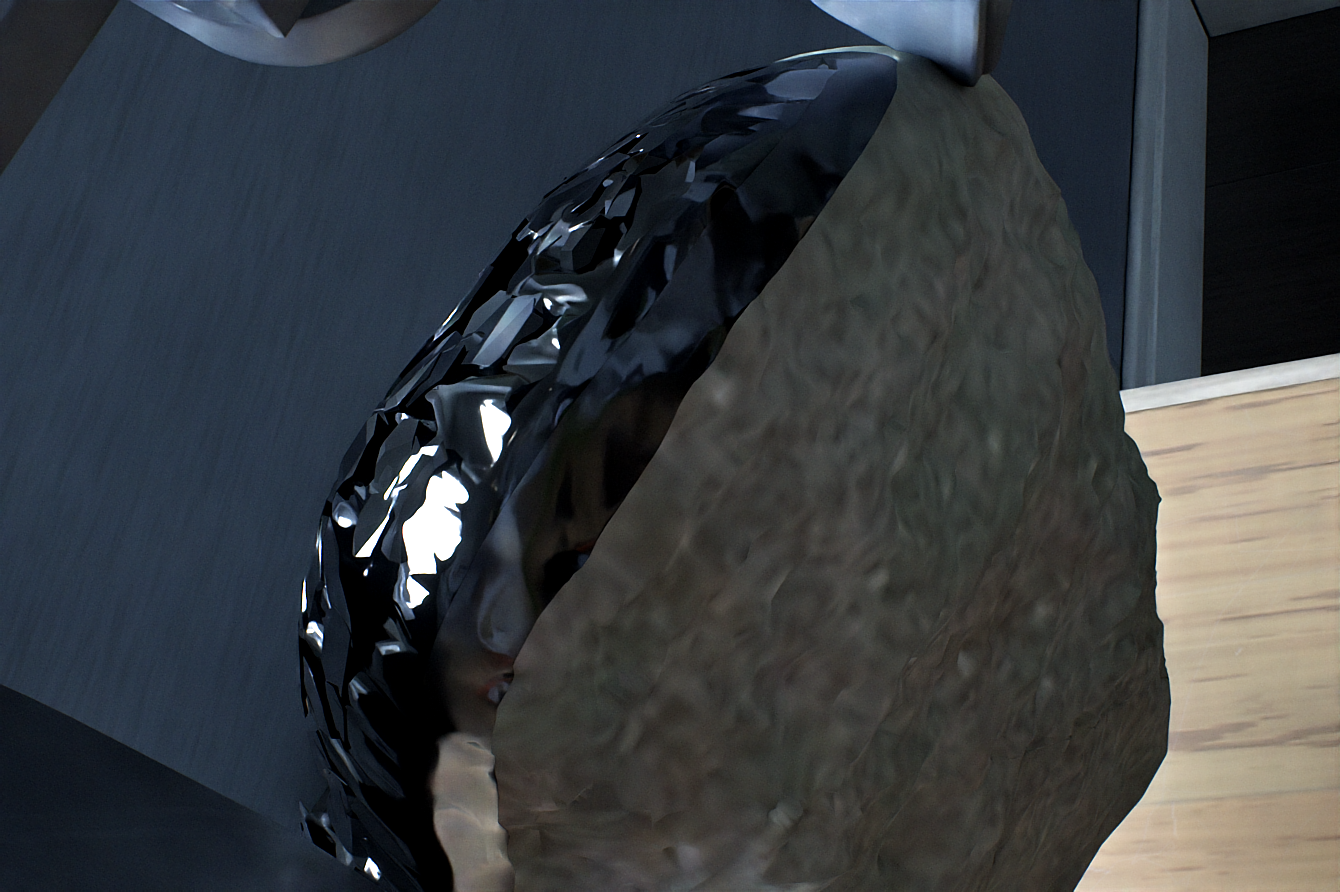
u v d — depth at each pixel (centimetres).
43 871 9.3
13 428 44.6
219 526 49.6
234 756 48.8
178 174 50.3
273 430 51.9
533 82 65.1
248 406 51.2
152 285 48.9
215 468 49.8
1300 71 131.9
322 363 53.9
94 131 48.1
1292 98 131.0
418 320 57.9
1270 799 24.2
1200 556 26.4
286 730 50.5
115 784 11.6
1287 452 26.6
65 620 45.0
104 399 47.0
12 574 43.9
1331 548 25.6
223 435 50.2
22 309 45.3
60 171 46.9
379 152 57.5
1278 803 24.1
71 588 45.3
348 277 55.5
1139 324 114.7
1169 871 24.3
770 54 80.6
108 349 47.4
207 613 48.8
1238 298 124.4
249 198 52.5
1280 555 25.9
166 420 48.6
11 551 44.0
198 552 48.9
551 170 65.2
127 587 46.7
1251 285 124.5
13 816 9.8
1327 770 24.1
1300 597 25.4
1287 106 130.8
